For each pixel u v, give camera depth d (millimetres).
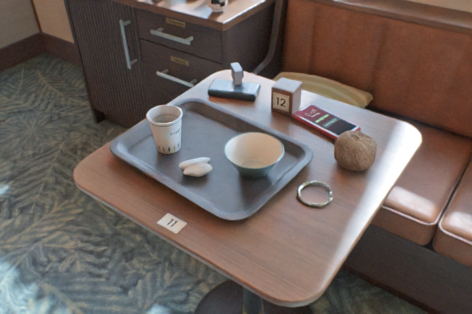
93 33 2122
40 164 2261
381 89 1650
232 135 1125
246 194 957
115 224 1924
